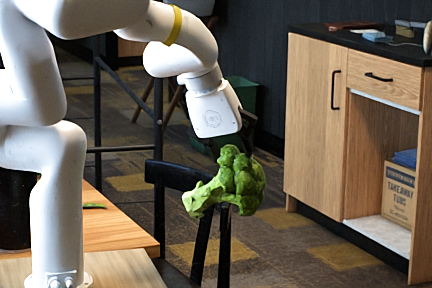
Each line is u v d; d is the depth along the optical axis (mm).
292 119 4499
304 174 4447
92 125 6325
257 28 5736
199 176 2648
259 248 4189
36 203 1728
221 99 1931
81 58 8822
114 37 8201
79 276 1781
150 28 1713
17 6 1557
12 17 1560
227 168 1979
